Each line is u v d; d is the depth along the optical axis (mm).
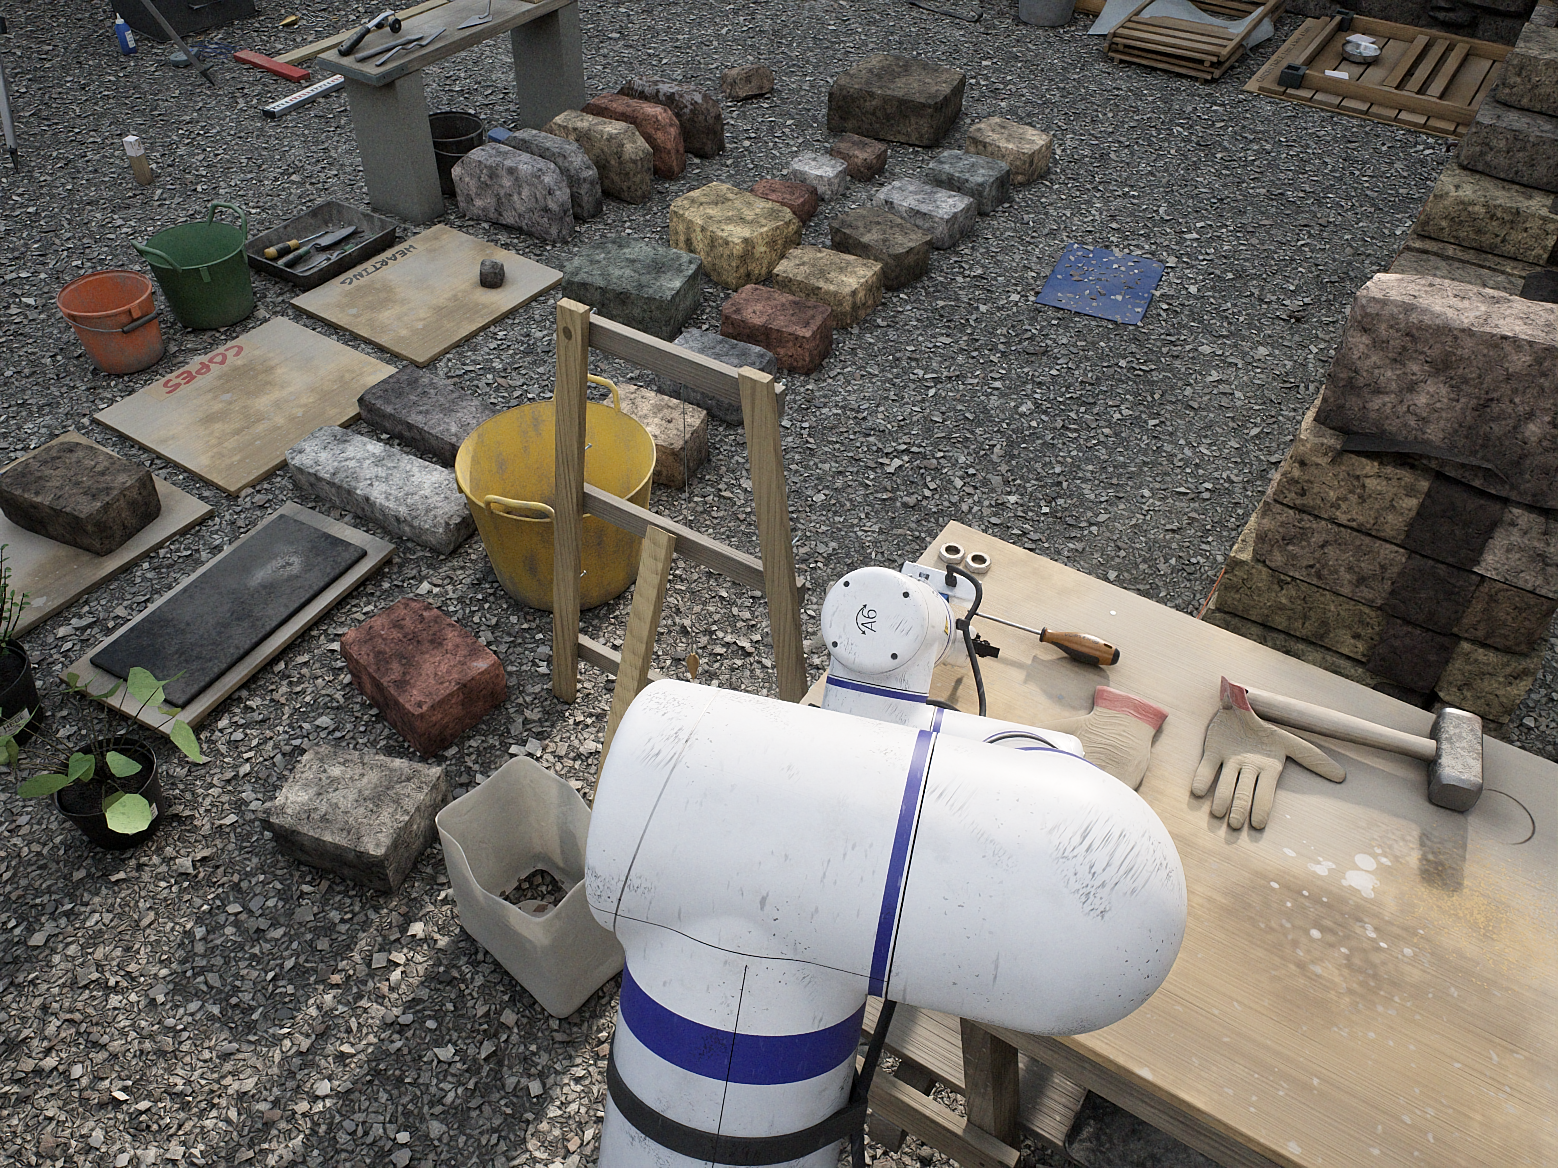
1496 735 1946
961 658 1359
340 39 4786
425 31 3638
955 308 3508
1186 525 2841
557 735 2345
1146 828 587
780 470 1721
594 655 2287
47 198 3832
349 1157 1773
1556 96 3001
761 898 581
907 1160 1787
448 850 1864
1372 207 4026
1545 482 1671
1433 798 1344
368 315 3363
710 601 2615
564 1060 1882
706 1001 600
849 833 576
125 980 1960
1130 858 570
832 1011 615
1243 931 1233
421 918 2051
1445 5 5037
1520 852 1311
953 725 1168
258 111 4332
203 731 2329
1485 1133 1093
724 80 4533
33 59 4623
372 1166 1765
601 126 3843
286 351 3225
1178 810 1339
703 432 2922
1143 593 2669
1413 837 1321
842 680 1179
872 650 1134
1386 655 1958
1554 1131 1097
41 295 3430
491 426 2585
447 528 2665
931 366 3291
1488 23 5001
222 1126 1798
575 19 4001
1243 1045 1146
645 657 1979
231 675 2376
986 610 1556
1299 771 1382
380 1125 1807
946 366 3285
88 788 2087
